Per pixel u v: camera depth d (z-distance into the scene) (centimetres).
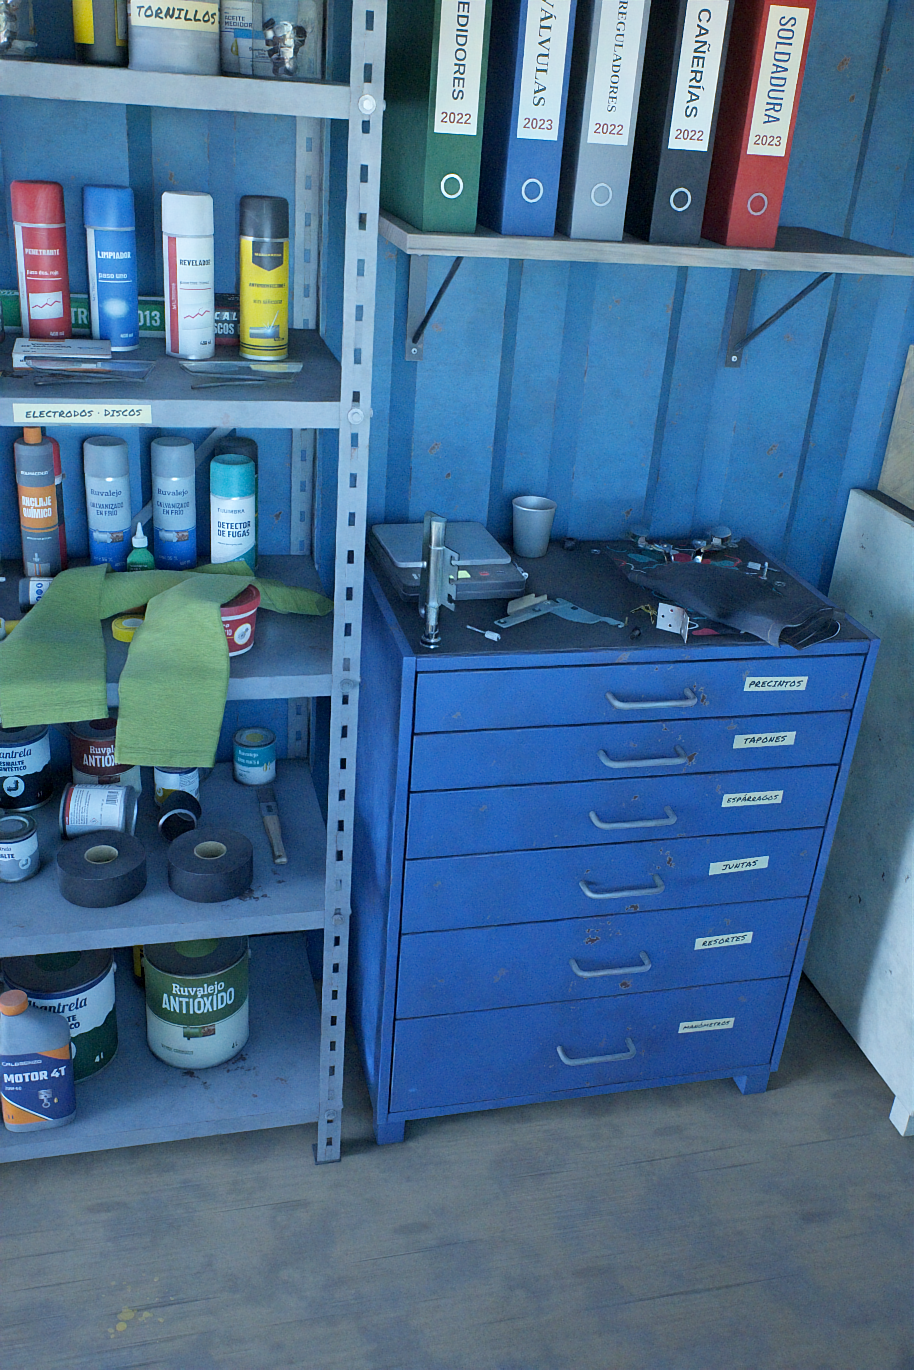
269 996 220.4
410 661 167.4
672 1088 224.1
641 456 211.5
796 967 211.0
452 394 198.7
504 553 193.7
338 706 166.9
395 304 193.8
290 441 195.7
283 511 200.5
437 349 195.0
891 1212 202.7
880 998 221.3
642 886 194.8
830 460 224.8
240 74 154.3
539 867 188.2
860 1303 186.9
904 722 210.9
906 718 210.3
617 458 210.5
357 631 162.7
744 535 223.1
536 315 200.1
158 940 176.8
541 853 187.1
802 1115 220.5
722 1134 215.1
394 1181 200.9
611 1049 208.9
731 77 164.0
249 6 161.4
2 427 187.8
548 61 151.9
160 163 177.3
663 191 162.0
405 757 173.9
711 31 154.6
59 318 162.2
